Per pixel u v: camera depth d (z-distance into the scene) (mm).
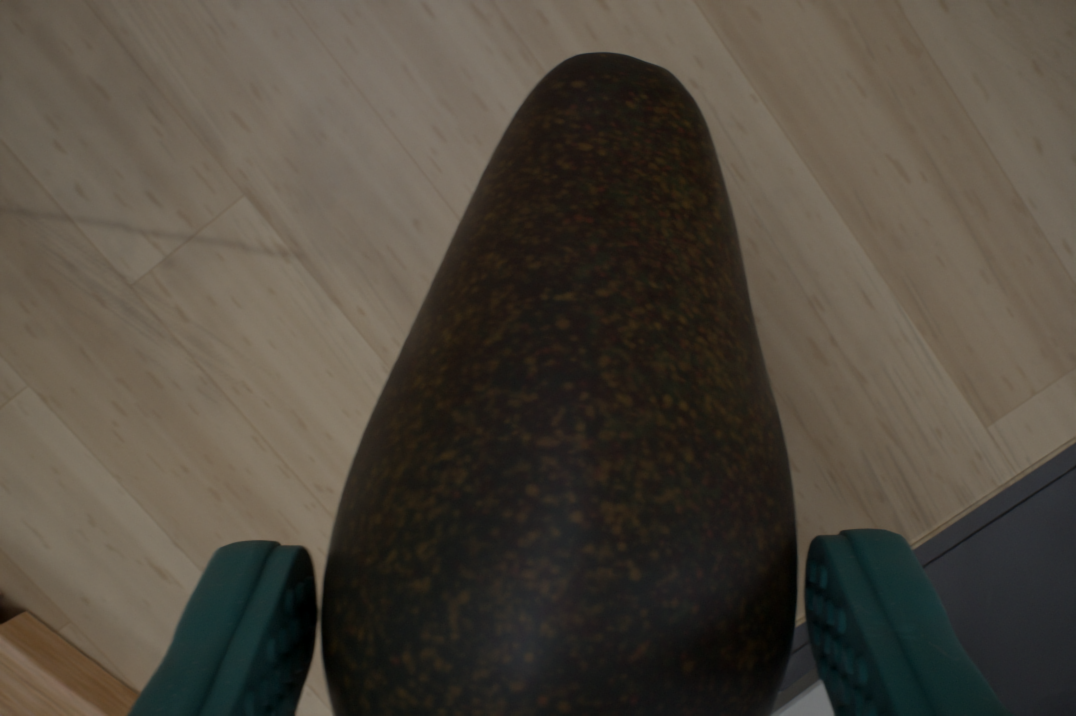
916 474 305
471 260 130
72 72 273
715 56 275
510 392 114
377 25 271
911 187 284
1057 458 1221
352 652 113
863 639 107
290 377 295
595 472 109
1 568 308
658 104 143
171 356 293
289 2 270
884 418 301
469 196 283
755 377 130
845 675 114
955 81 277
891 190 284
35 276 287
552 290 121
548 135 137
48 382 294
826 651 121
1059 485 1230
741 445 120
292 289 289
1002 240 288
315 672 319
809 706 435
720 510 114
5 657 297
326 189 282
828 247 288
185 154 279
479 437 113
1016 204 286
